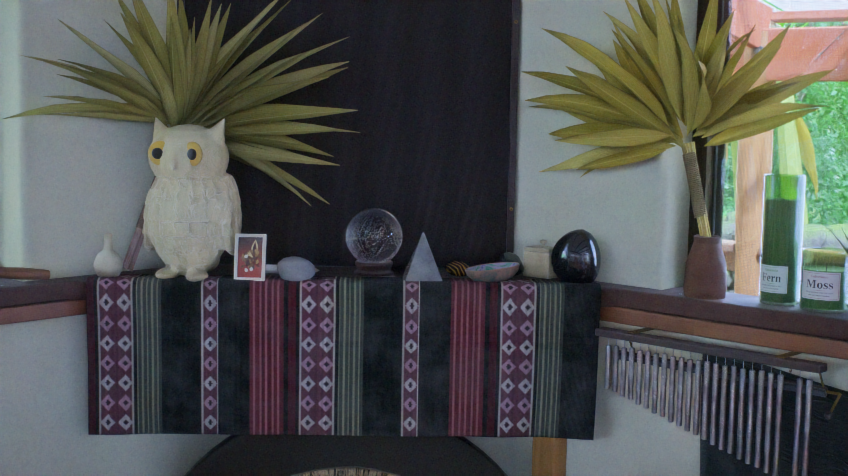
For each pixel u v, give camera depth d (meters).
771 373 2.036
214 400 2.275
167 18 2.194
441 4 2.442
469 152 2.475
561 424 2.300
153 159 2.235
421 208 2.483
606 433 2.379
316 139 2.460
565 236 2.297
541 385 2.291
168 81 2.265
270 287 2.255
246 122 2.329
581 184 2.381
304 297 2.258
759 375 2.050
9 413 2.241
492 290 2.267
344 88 2.452
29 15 2.203
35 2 2.209
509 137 2.467
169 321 2.254
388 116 2.461
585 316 2.276
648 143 2.236
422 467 2.355
